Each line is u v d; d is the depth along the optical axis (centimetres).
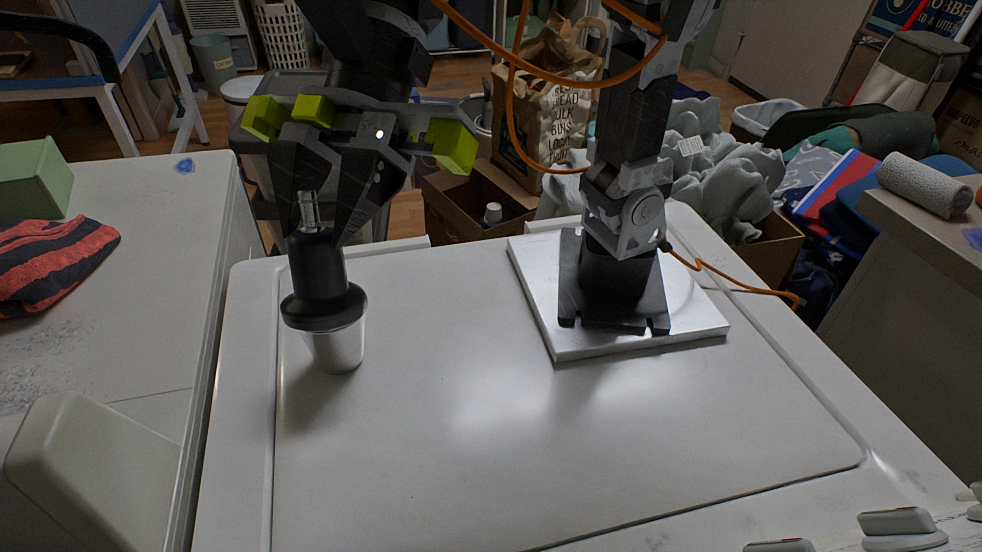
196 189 83.6
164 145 281.6
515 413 54.6
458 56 390.2
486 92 233.5
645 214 56.4
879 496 49.2
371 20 33.2
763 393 57.3
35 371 56.9
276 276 70.2
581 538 46.8
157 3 232.7
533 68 32.8
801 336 63.8
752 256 101.7
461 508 47.2
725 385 57.9
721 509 47.9
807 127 180.5
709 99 98.2
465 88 347.3
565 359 59.4
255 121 36.5
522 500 47.9
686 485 49.4
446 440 52.2
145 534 41.0
